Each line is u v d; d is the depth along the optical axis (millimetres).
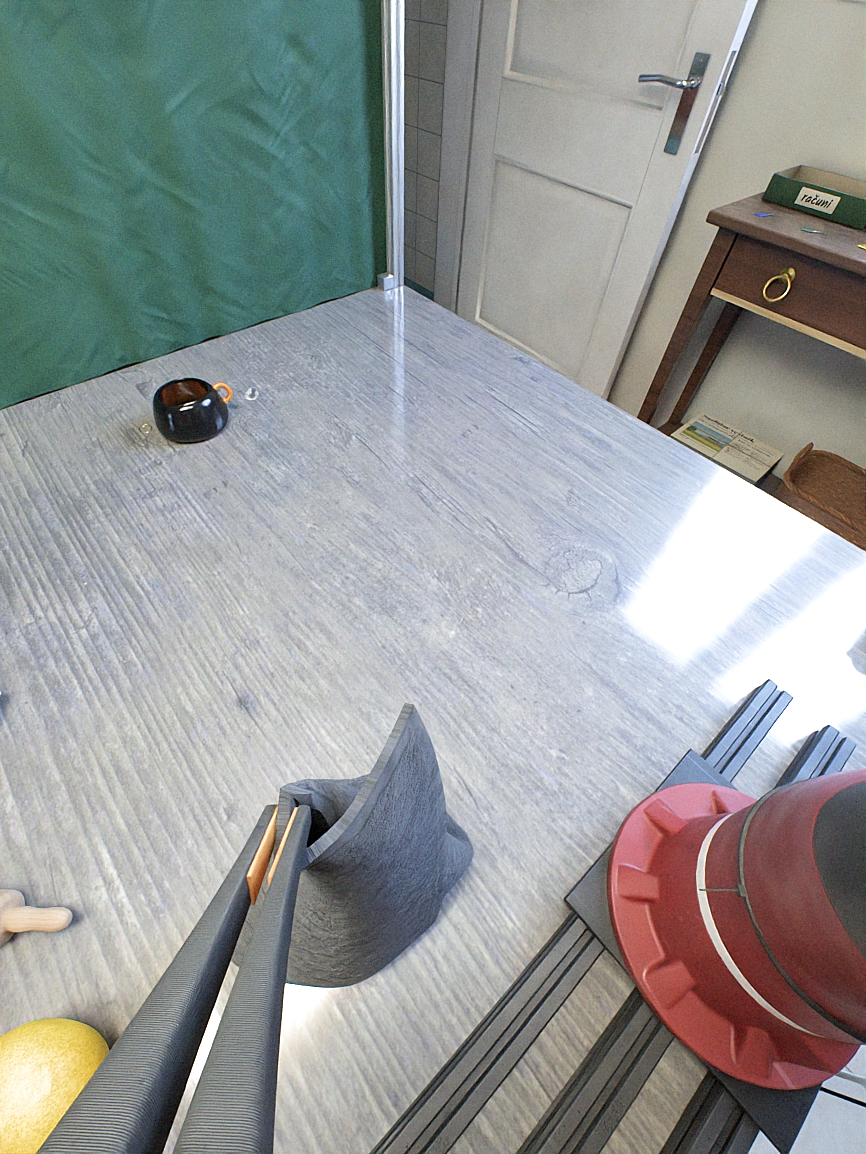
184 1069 92
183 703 532
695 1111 348
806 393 1428
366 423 841
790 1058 325
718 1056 342
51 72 635
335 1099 355
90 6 621
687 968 355
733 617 625
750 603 639
